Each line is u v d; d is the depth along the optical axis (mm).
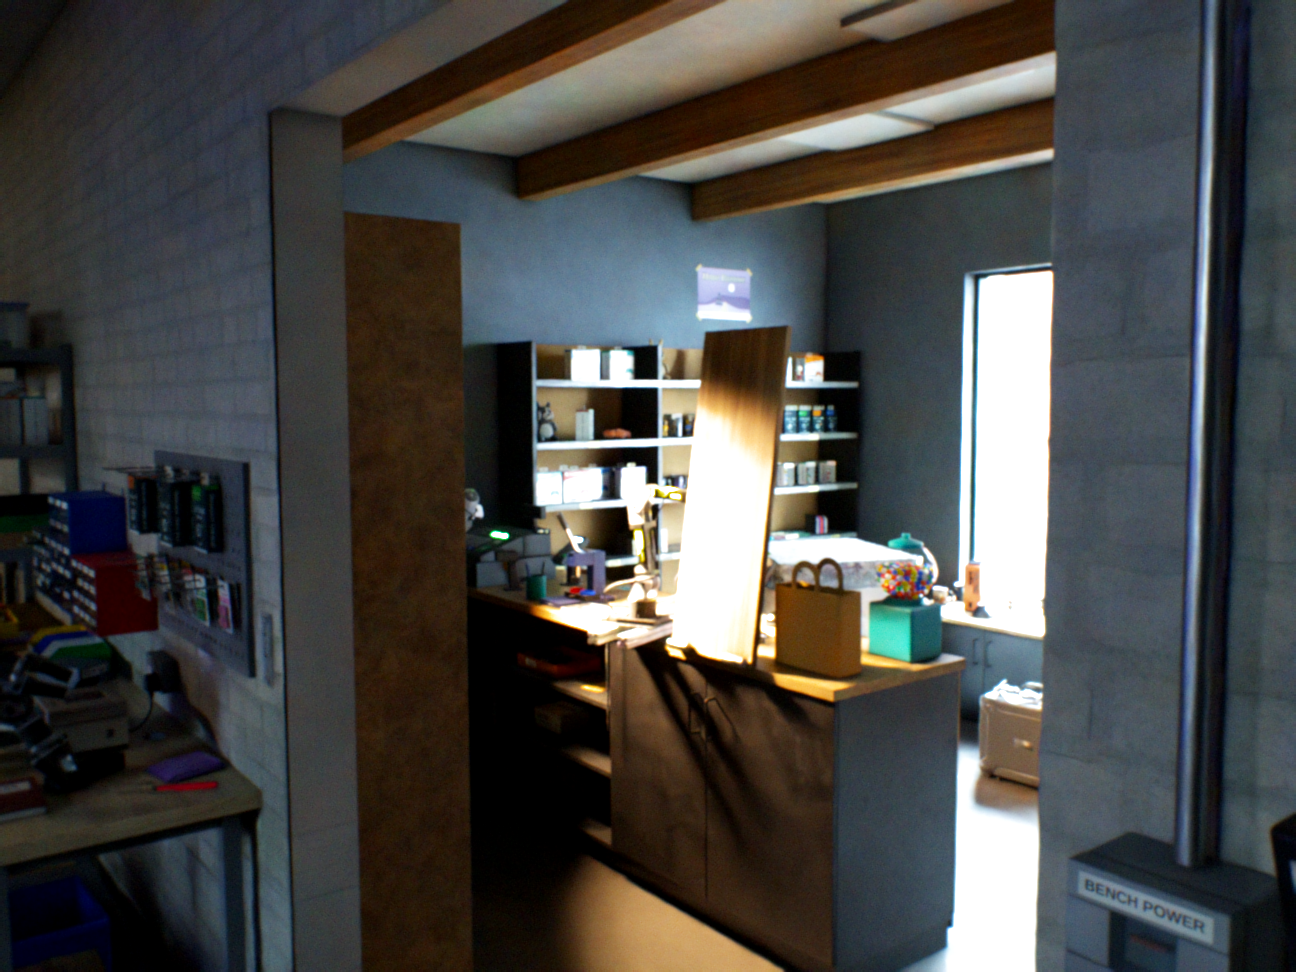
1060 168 821
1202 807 735
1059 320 828
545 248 5983
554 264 6023
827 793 3130
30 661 2273
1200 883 712
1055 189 825
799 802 3220
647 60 4170
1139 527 786
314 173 2205
